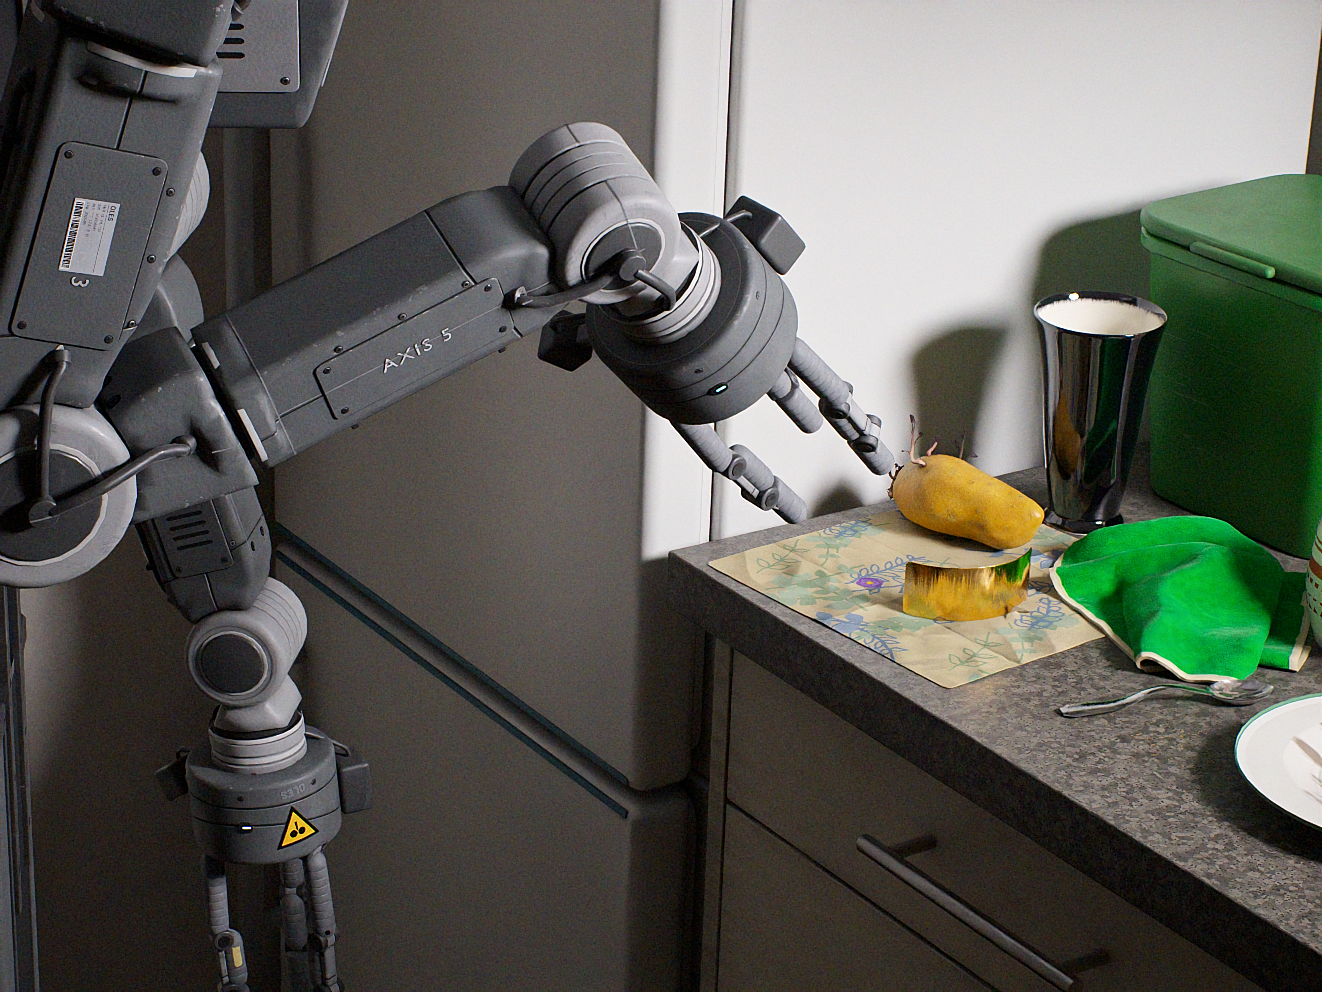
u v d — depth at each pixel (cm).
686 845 218.5
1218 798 174.6
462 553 228.9
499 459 221.6
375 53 226.0
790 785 205.0
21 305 144.9
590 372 208.9
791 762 204.4
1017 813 178.2
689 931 222.8
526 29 207.8
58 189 143.0
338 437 242.5
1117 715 184.1
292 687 209.4
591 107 202.7
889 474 211.4
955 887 191.5
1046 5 210.9
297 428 154.7
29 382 146.8
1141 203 222.1
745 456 173.9
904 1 204.0
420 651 238.1
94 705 255.2
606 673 214.4
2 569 150.0
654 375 162.4
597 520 211.7
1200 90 221.6
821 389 169.9
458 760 235.4
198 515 200.5
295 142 239.4
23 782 185.8
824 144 204.2
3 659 176.2
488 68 212.9
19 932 185.2
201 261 247.0
